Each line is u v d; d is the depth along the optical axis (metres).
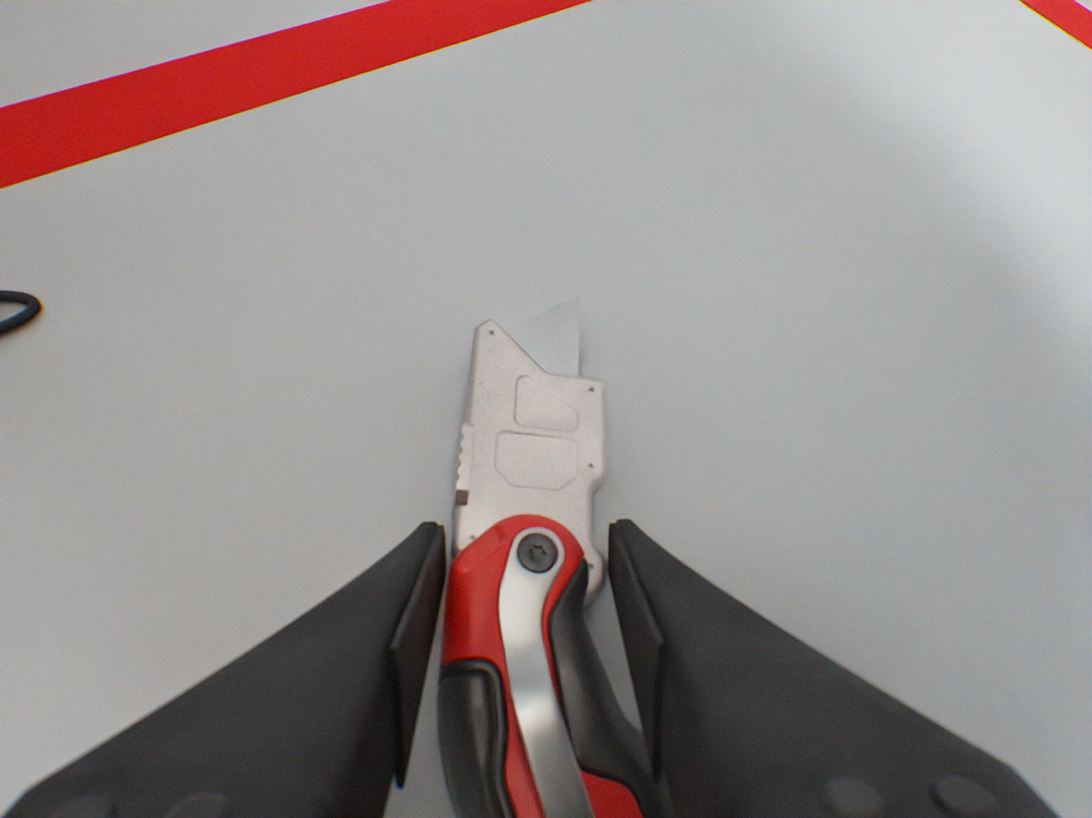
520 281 0.185
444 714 0.115
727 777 0.065
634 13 0.253
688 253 0.199
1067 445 0.186
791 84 0.247
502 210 0.196
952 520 0.169
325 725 0.070
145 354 0.158
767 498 0.164
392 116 0.208
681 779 0.078
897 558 0.162
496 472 0.142
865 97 0.250
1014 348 0.201
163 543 0.138
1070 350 0.204
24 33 0.201
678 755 0.080
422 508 0.150
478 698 0.114
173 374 0.156
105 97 0.193
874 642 0.151
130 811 0.057
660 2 0.260
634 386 0.174
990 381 0.193
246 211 0.182
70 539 0.136
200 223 0.178
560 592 0.125
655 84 0.235
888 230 0.217
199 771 0.062
